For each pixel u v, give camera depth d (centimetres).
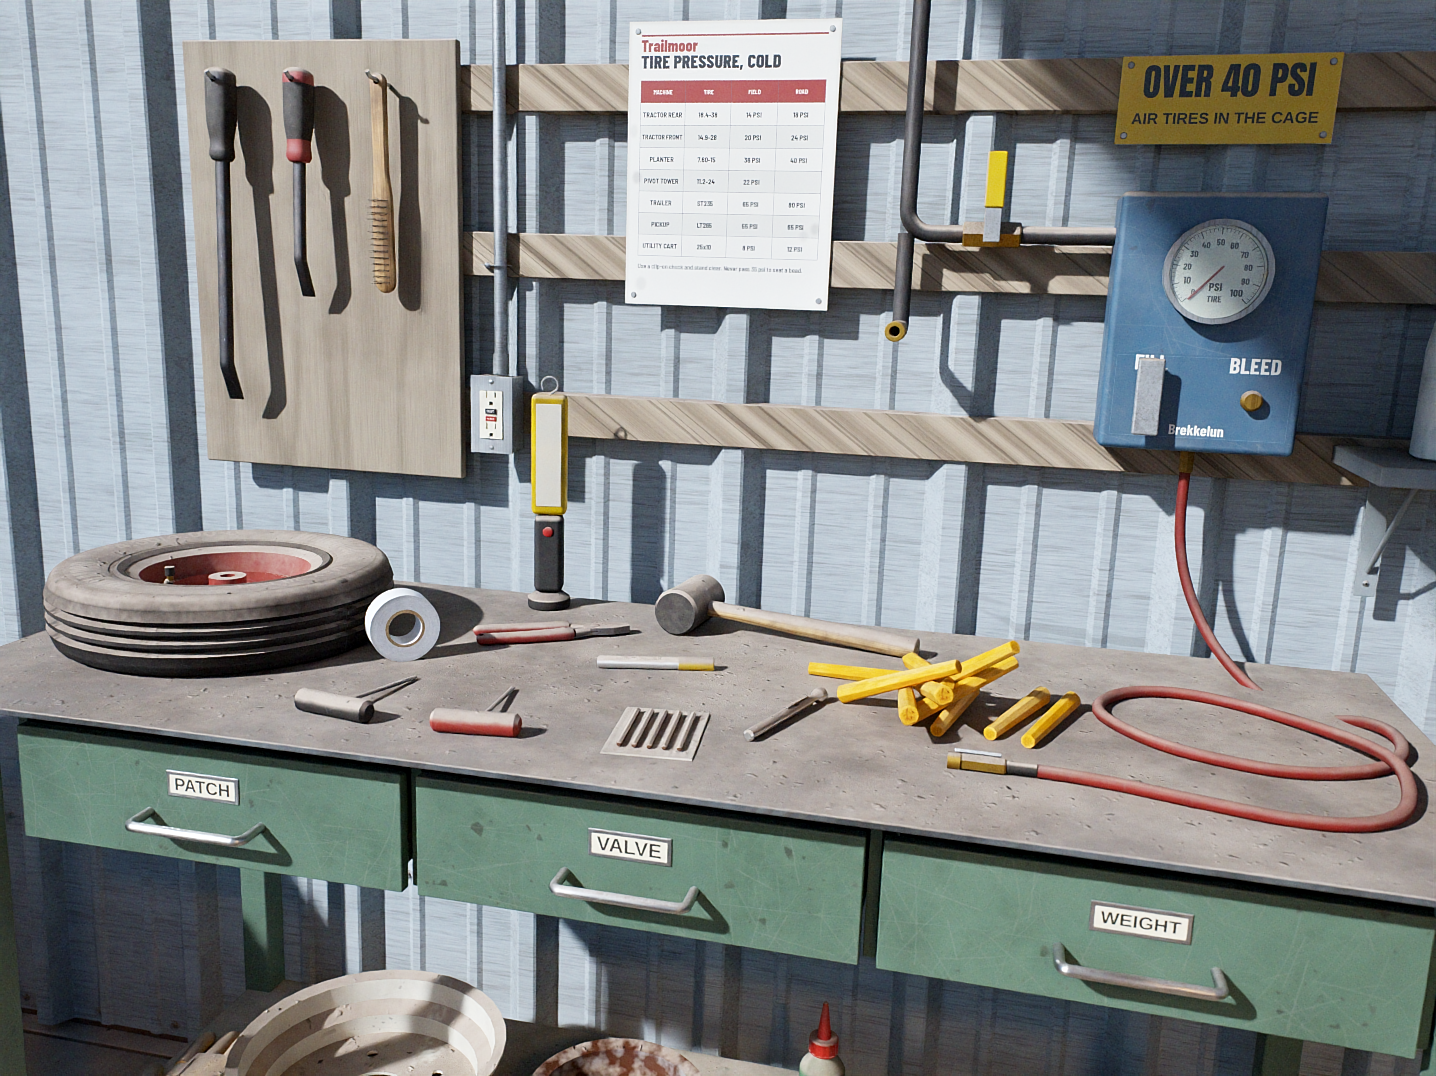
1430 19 140.8
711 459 171.2
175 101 180.1
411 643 142.3
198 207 176.5
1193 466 152.6
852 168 159.0
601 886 116.5
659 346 169.9
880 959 111.0
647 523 175.5
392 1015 174.3
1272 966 102.6
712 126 158.1
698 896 114.2
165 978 213.2
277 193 173.1
